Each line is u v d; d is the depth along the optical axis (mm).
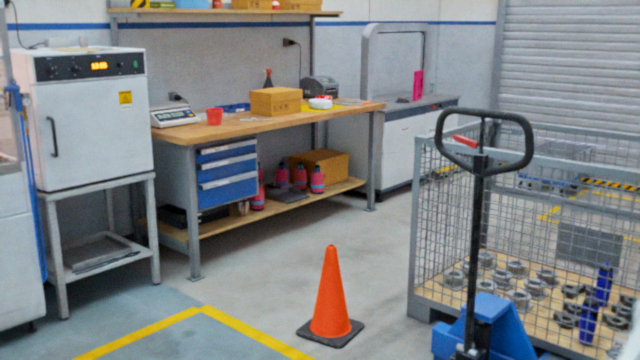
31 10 3215
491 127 3435
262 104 3961
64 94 2825
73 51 2858
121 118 3074
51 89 2775
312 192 4425
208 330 2962
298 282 3501
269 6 4175
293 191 4454
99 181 3104
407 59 6026
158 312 3141
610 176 2288
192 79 4089
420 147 2844
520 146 5906
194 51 4059
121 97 3051
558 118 5612
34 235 2790
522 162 1915
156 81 3878
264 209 4067
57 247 2952
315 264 3756
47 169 2830
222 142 3510
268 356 2737
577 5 5337
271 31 4558
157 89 3895
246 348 2802
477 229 2087
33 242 2793
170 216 3736
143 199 3968
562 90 5549
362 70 4949
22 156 2702
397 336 2913
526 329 2712
